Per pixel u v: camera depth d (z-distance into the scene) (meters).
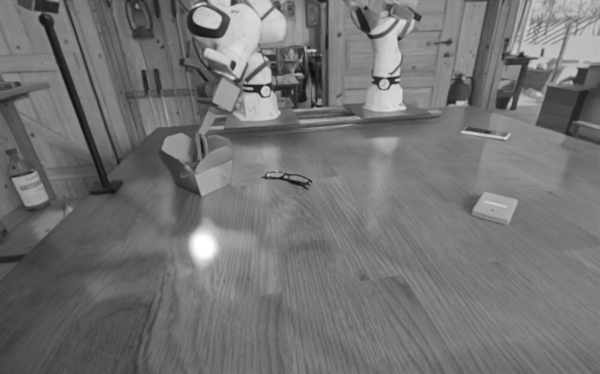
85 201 0.750
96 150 0.756
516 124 1.222
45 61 1.907
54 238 0.611
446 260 0.514
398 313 0.420
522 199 0.687
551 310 0.416
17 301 0.463
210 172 0.746
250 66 1.152
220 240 0.586
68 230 0.635
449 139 1.082
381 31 1.133
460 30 2.347
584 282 0.459
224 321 0.418
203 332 0.403
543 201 0.676
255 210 0.683
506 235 0.570
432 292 0.452
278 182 0.811
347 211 0.666
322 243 0.567
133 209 0.706
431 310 0.423
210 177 0.753
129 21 1.967
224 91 0.740
